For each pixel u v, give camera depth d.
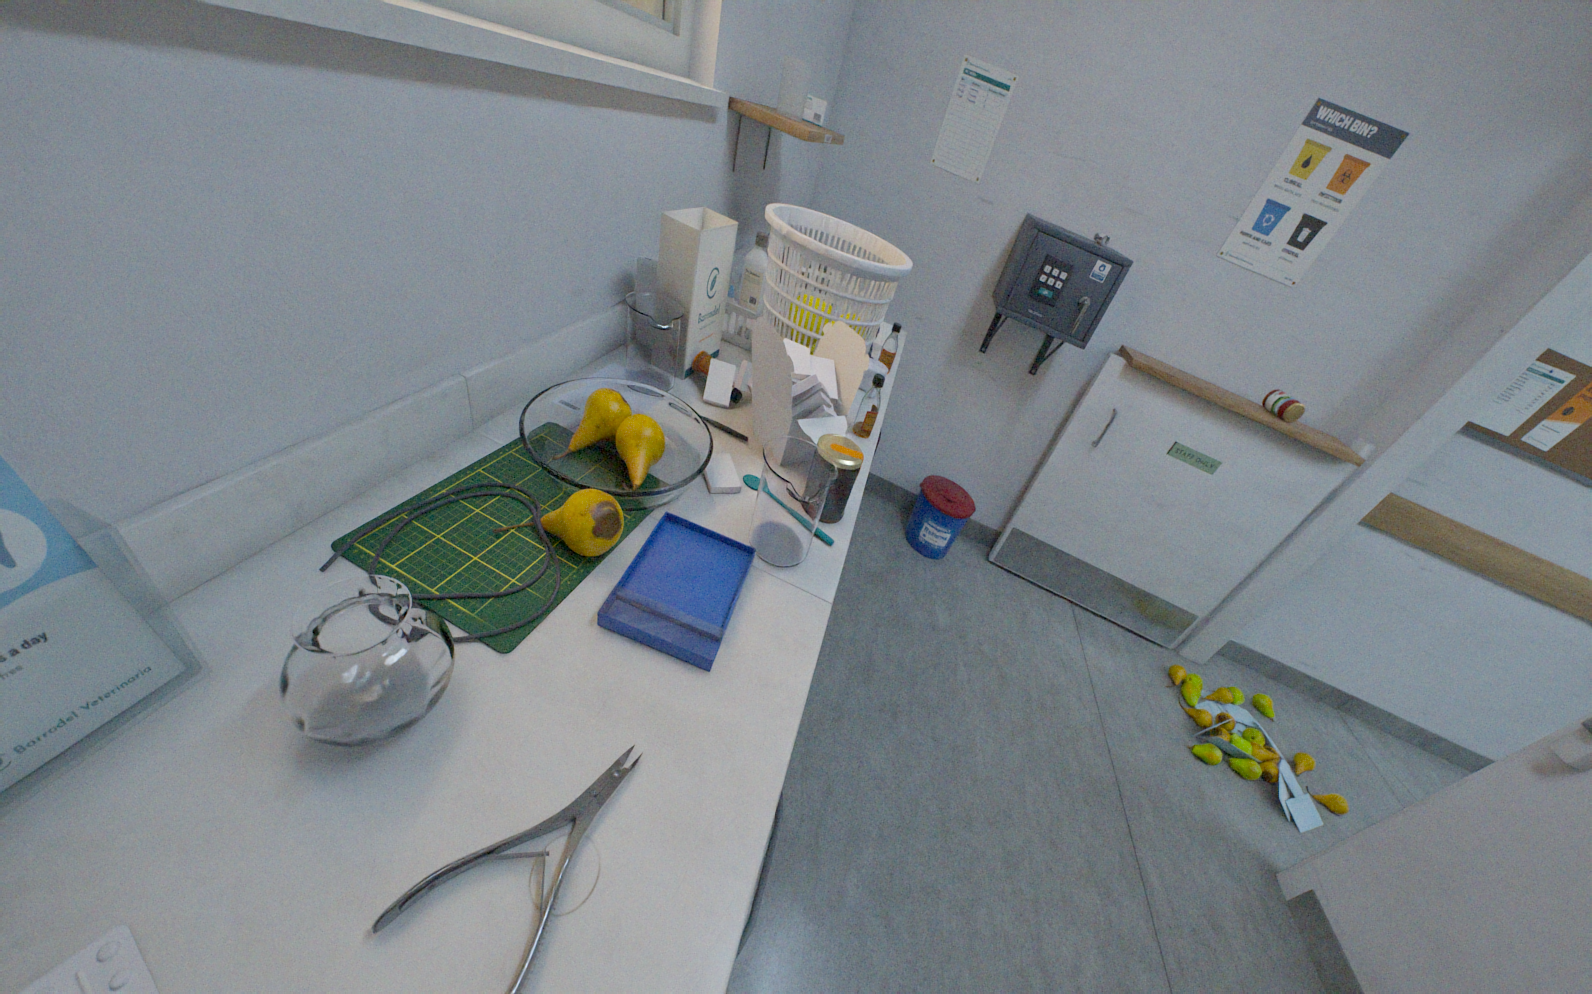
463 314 0.603
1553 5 1.335
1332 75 1.503
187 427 0.391
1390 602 2.182
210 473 0.415
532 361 0.725
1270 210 1.683
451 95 0.503
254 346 0.415
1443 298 1.669
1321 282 1.737
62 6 0.280
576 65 0.613
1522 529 1.918
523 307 0.694
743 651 0.537
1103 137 1.715
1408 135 1.518
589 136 0.708
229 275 0.385
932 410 2.345
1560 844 1.130
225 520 0.423
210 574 0.425
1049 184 1.818
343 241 0.453
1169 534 2.142
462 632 0.460
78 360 0.327
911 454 2.482
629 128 0.787
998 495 2.457
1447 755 2.444
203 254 0.367
